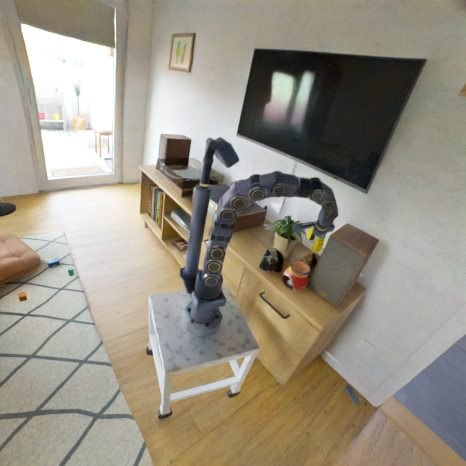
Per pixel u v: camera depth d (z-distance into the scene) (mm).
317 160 1241
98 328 1366
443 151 859
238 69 1607
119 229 2278
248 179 660
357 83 1000
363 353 1277
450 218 880
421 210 957
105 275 1744
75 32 2075
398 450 1089
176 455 927
